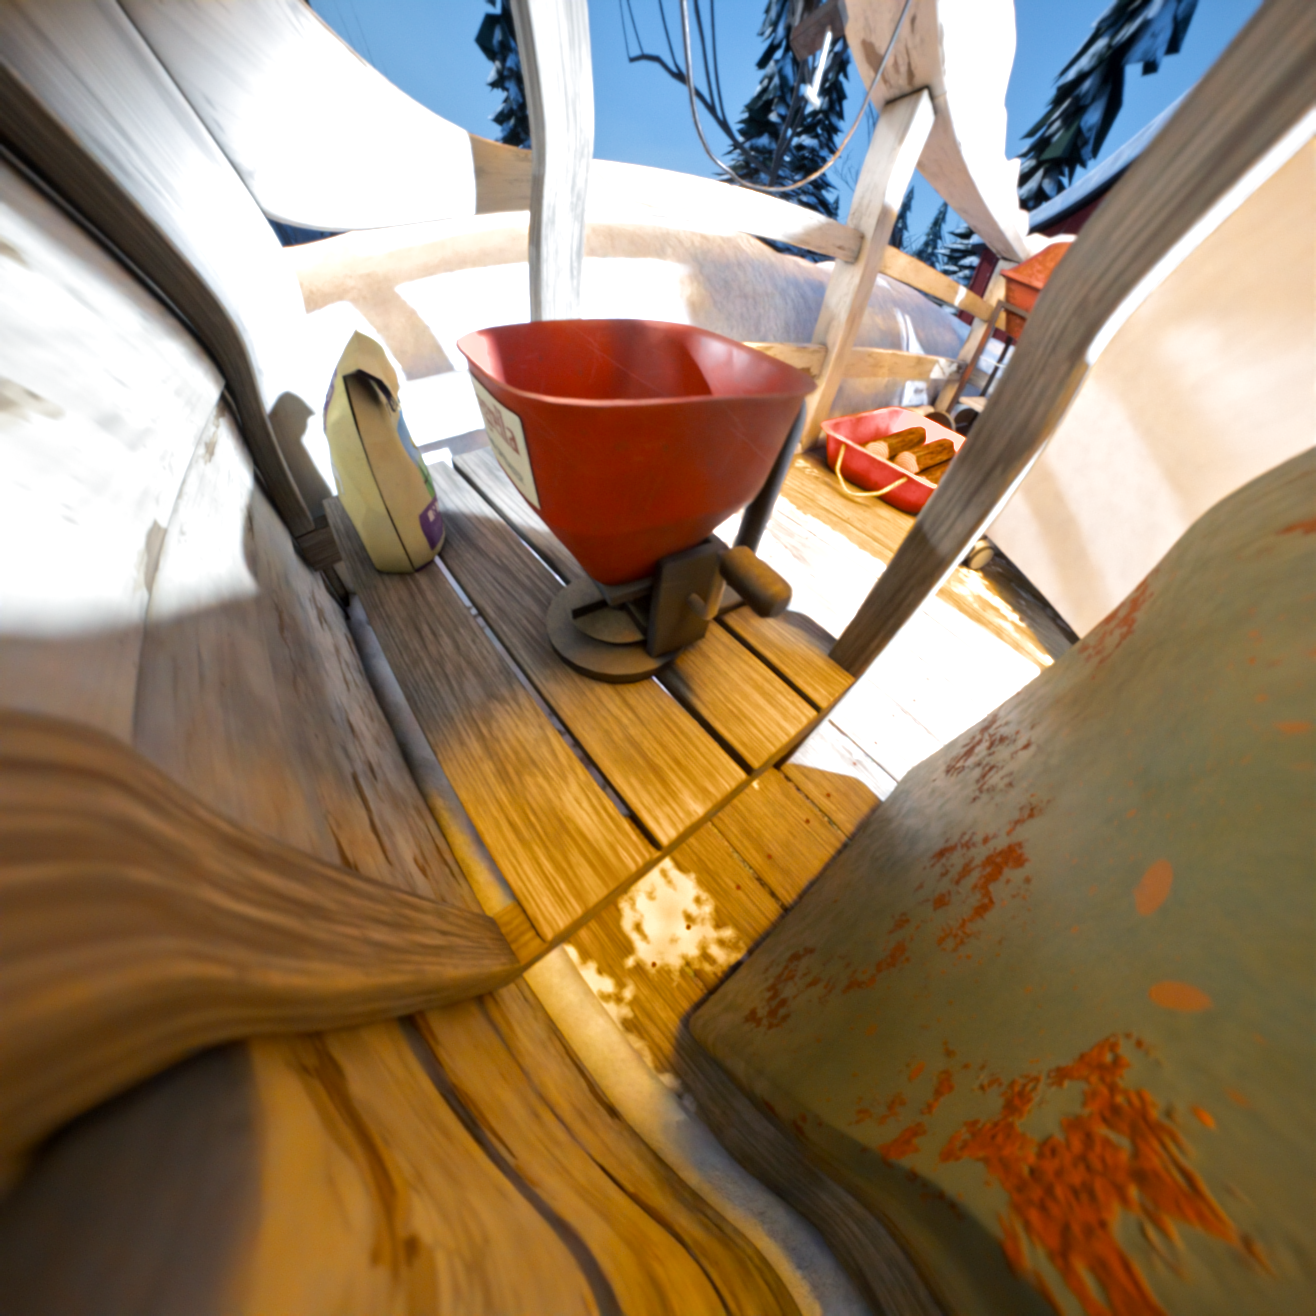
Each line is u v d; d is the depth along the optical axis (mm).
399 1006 109
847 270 792
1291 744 62
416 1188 64
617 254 695
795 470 1109
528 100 250
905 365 1245
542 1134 153
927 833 269
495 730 300
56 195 196
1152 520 498
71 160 181
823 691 360
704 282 827
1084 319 123
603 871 252
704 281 826
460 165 284
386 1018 109
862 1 418
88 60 199
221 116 221
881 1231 247
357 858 192
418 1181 66
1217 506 158
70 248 159
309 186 243
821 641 397
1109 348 465
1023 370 165
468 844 420
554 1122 171
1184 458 413
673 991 385
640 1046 353
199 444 185
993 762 267
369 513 323
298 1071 64
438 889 291
